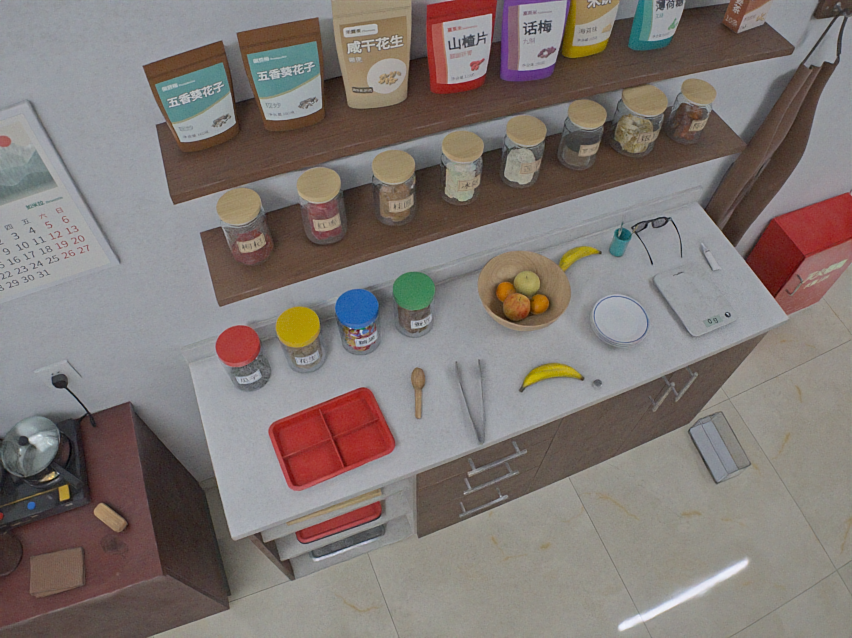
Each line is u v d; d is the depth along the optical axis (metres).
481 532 2.248
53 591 1.386
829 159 2.136
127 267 1.292
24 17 0.812
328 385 1.600
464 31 1.013
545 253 1.841
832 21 1.434
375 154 1.318
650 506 2.302
